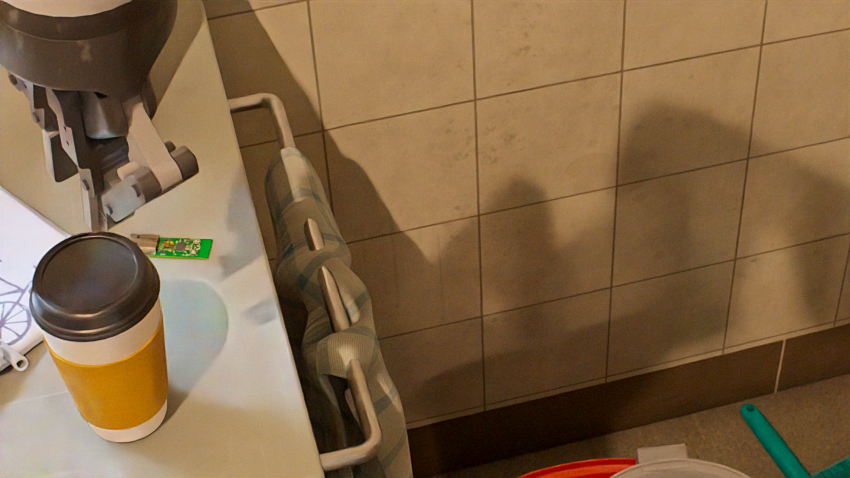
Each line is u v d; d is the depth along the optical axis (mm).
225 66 1375
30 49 518
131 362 755
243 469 792
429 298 1646
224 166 964
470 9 1402
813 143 1636
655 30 1474
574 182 1584
